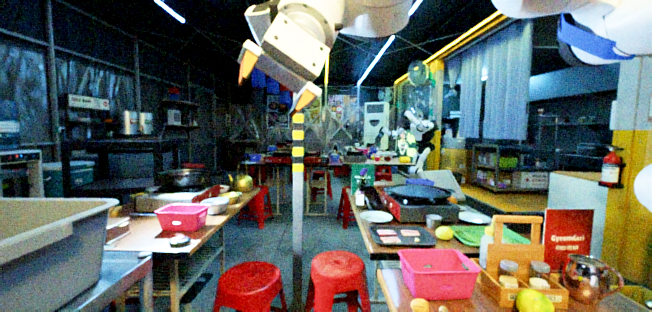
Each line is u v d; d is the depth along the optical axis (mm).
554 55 4542
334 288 1267
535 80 5336
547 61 4923
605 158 1882
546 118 3833
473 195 3811
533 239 706
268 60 312
